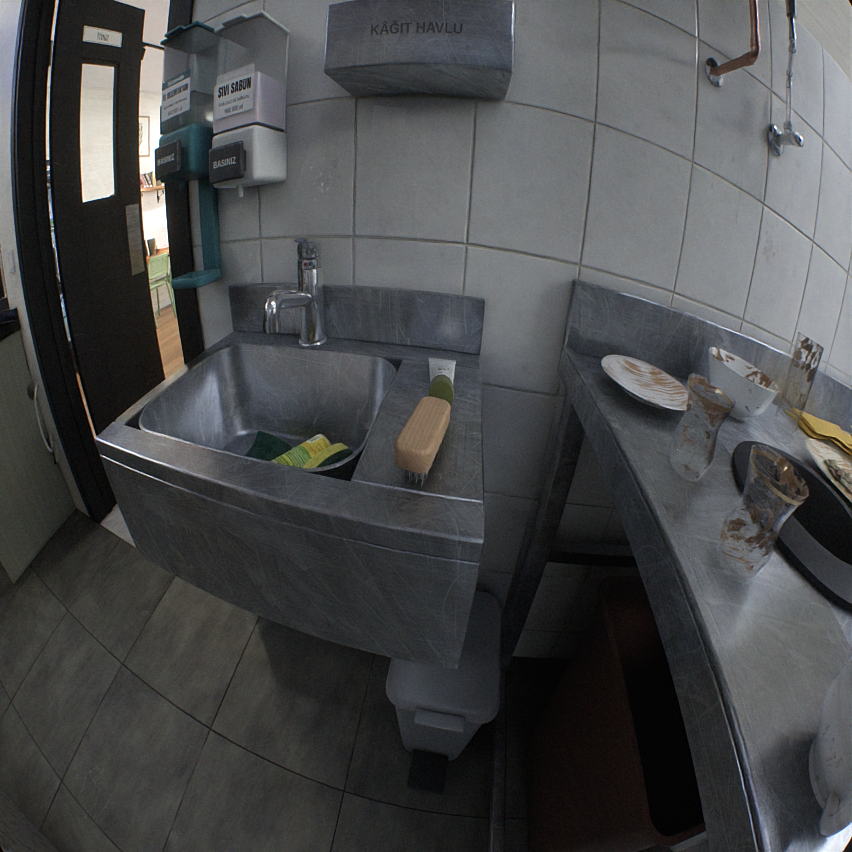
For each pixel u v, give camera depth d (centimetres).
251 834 52.9
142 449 31.2
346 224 53.7
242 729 74.4
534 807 59.8
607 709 41.0
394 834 59.9
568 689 57.8
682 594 18.4
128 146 101.7
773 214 37.1
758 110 30.4
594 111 40.2
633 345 52.1
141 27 80.2
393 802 66.4
